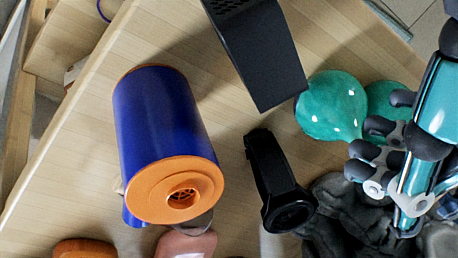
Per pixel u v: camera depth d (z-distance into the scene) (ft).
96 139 1.059
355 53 1.122
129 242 1.393
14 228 1.189
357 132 0.980
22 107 1.796
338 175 1.402
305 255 1.550
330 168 1.444
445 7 0.333
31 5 2.605
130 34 0.895
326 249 1.449
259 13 0.635
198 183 0.786
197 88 1.046
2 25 3.322
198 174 0.769
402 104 0.549
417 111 0.366
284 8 0.964
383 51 1.147
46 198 1.145
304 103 1.032
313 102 1.012
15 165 1.532
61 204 1.179
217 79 1.046
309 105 1.019
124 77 0.945
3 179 1.449
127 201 0.768
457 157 0.400
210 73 1.027
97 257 1.265
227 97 1.094
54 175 1.098
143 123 0.808
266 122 1.199
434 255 1.194
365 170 0.515
